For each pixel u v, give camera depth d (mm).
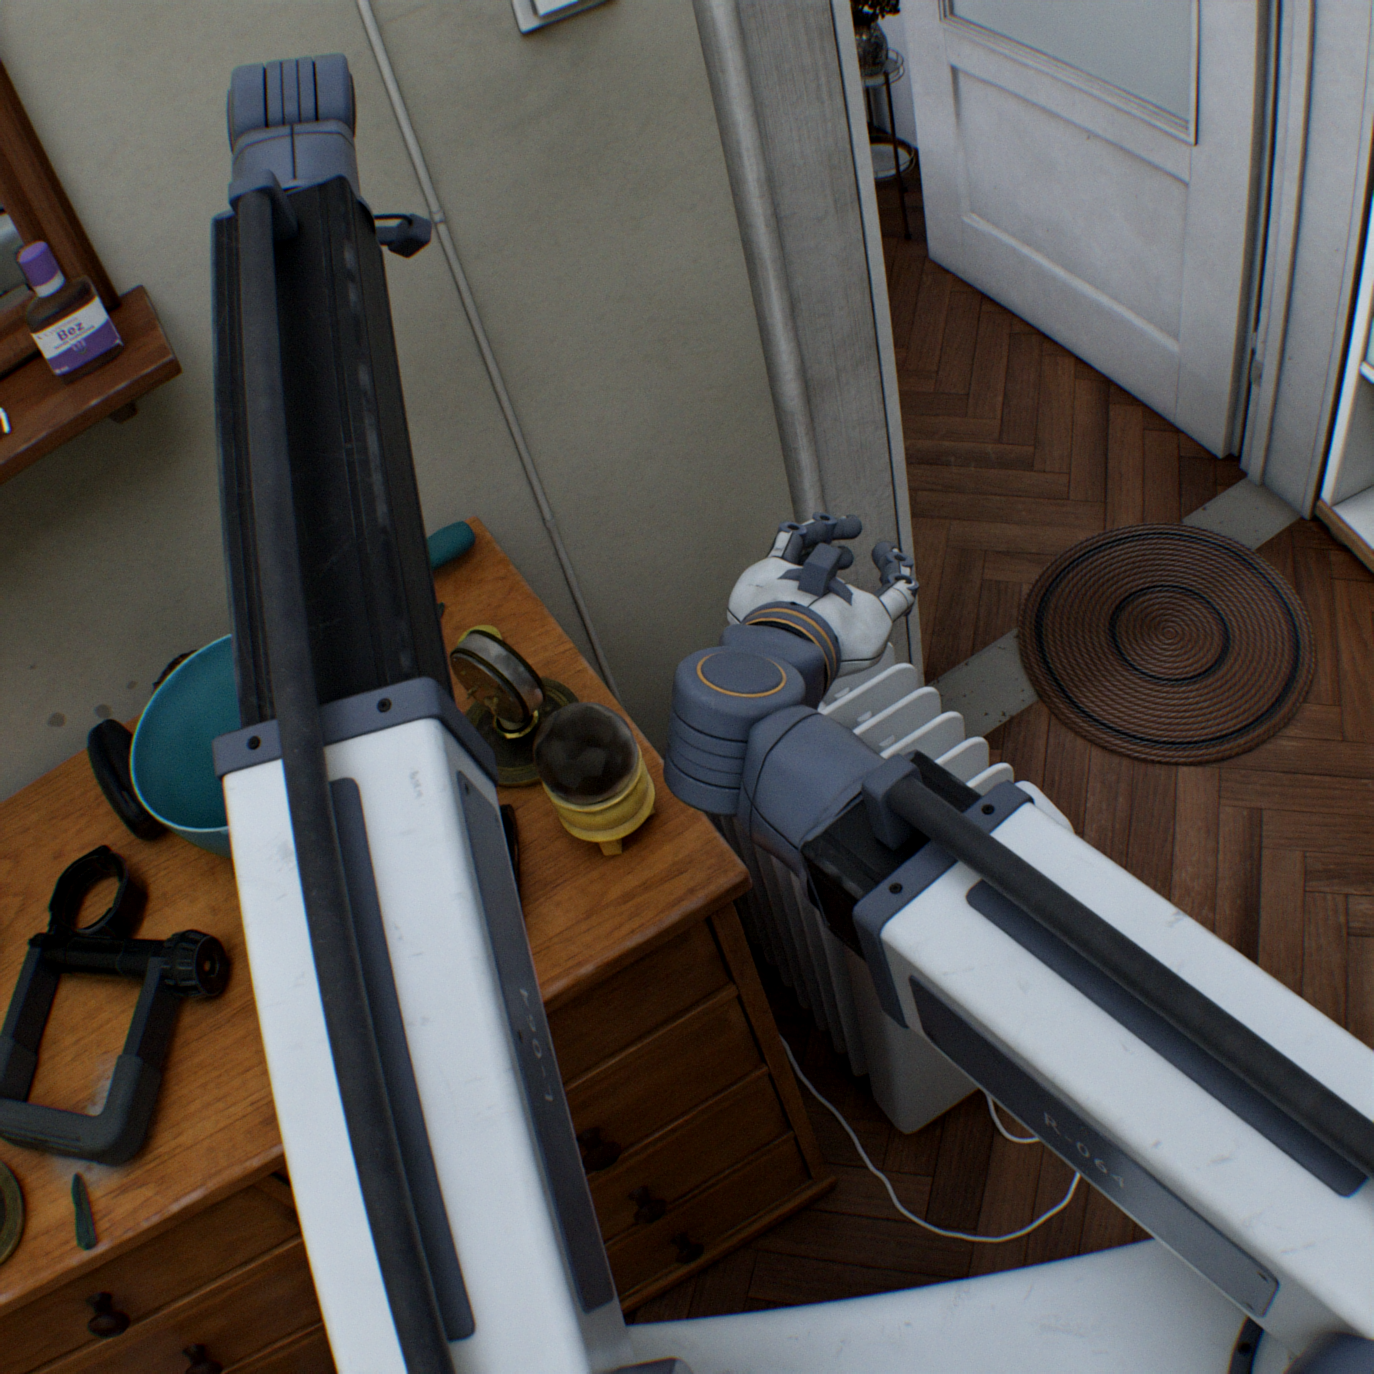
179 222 866
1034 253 2443
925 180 2602
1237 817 1845
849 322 1279
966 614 2163
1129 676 2023
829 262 1213
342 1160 394
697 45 999
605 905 911
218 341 534
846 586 746
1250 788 1869
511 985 437
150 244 864
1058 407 2431
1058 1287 518
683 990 1014
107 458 957
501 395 1129
